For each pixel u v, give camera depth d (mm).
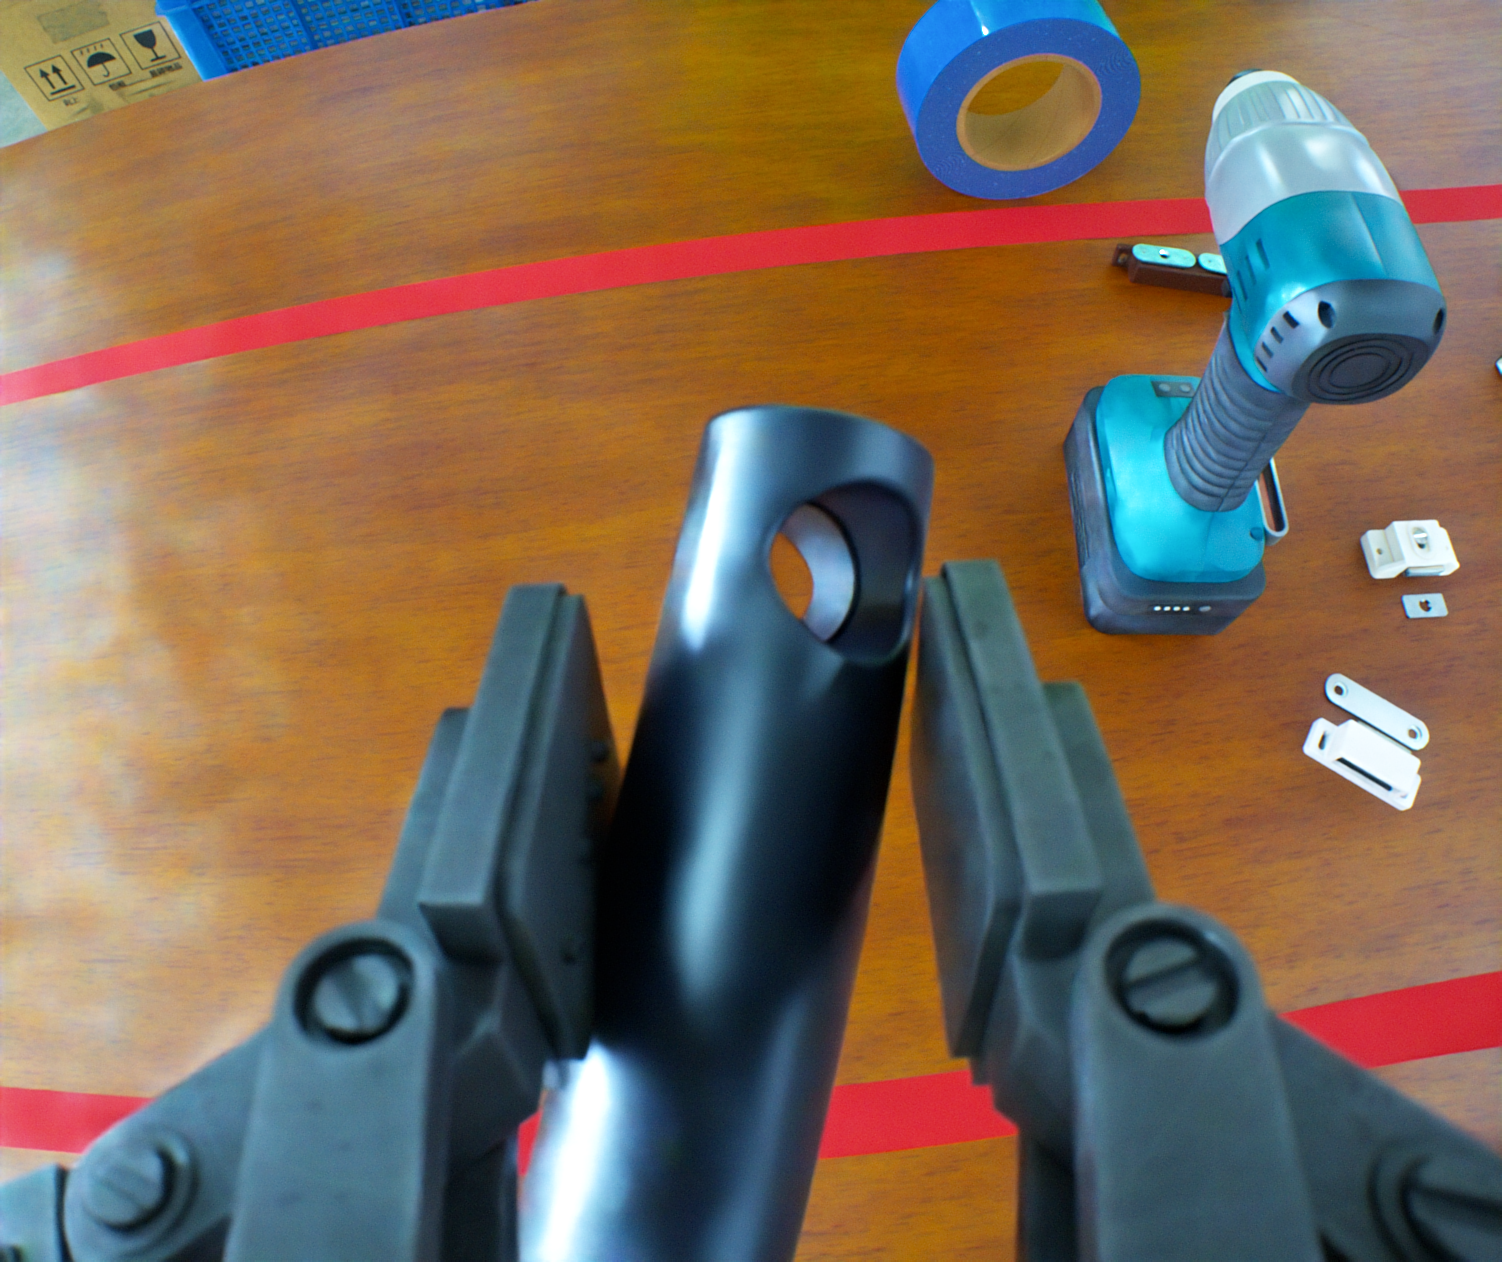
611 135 609
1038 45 438
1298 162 253
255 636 492
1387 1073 328
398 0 1216
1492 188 498
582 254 567
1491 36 552
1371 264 233
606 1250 81
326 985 65
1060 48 439
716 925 86
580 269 562
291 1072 59
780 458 93
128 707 487
